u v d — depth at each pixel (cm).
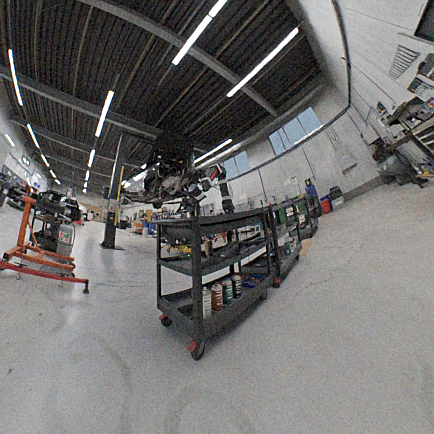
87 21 310.1
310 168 380.8
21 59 364.7
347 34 127.4
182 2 302.9
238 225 80.7
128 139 769.0
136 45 399.1
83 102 532.7
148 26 303.5
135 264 171.5
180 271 53.9
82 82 487.4
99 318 31.8
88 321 27.0
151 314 44.5
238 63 444.2
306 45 350.7
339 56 205.9
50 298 33.2
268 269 62.7
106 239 281.2
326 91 394.2
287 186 437.0
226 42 375.5
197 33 306.5
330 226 125.0
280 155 520.5
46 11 270.8
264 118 661.3
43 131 673.3
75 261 119.6
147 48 388.0
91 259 150.2
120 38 378.6
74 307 34.3
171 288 90.2
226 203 89.2
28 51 344.7
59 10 281.4
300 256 87.9
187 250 242.9
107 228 303.2
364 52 107.9
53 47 366.1
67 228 131.1
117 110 607.1
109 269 127.2
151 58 434.2
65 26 316.5
